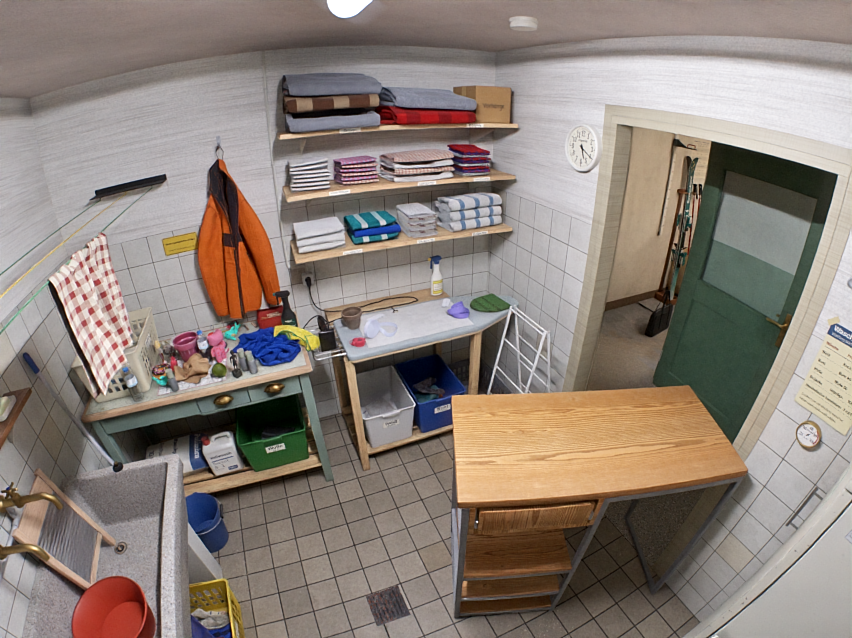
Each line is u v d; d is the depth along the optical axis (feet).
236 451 6.961
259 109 5.864
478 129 7.239
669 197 12.737
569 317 6.975
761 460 3.884
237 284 6.538
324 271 7.742
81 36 2.392
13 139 3.704
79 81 4.175
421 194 7.820
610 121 5.037
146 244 6.023
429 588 5.830
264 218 6.779
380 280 8.343
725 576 4.413
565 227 6.544
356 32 4.827
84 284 2.777
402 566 6.177
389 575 6.022
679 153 11.989
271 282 6.978
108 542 4.164
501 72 6.972
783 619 1.891
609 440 4.391
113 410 5.108
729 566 4.353
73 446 4.580
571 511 3.894
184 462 6.738
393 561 6.255
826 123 2.528
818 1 1.575
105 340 3.039
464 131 7.530
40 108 4.170
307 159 6.167
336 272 7.857
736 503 4.252
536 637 5.038
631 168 11.410
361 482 7.741
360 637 5.063
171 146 5.509
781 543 3.603
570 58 5.323
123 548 4.240
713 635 2.489
